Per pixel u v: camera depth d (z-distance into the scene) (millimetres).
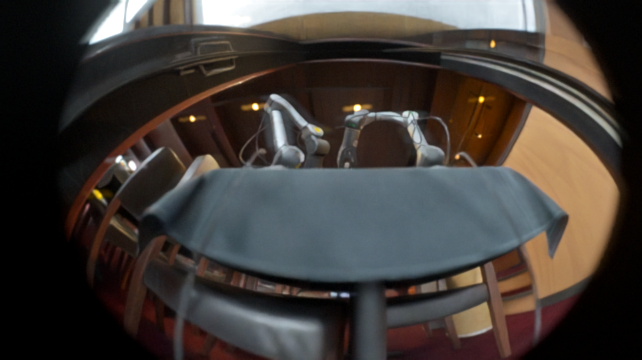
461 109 2332
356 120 673
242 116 2634
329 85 2258
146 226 138
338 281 1089
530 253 455
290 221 217
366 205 236
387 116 730
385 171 295
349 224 212
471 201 219
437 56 1507
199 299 137
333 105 2495
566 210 273
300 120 650
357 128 687
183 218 197
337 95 2371
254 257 172
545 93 388
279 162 409
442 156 384
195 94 377
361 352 150
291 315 150
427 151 404
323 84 2248
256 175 290
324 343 111
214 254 167
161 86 238
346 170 302
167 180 497
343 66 2039
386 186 263
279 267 164
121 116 139
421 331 729
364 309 240
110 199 445
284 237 197
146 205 375
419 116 2534
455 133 2698
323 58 1670
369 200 243
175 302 112
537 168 546
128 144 189
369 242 189
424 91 2208
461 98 2187
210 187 277
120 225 237
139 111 190
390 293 2794
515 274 611
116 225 200
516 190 224
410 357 309
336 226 209
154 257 192
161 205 149
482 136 2665
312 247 186
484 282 325
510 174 260
